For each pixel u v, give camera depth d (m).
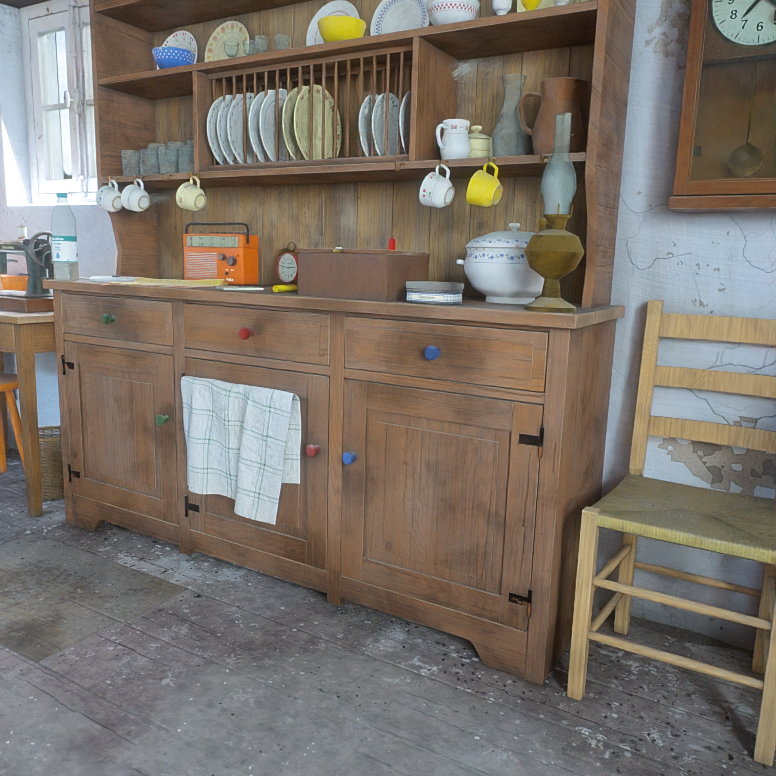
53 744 1.398
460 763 1.380
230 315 1.974
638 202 1.796
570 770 1.370
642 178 1.784
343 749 1.407
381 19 2.055
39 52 3.108
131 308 2.182
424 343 1.667
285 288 1.989
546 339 1.515
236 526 2.085
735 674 1.415
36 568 2.163
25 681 1.598
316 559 1.941
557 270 1.502
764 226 1.662
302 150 2.034
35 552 2.277
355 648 1.775
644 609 1.941
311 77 2.006
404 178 2.048
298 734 1.448
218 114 2.138
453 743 1.437
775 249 1.657
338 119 2.173
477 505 1.662
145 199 2.311
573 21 1.623
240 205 2.453
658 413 1.846
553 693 1.612
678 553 1.872
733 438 1.705
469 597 1.706
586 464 1.758
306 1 2.194
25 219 3.130
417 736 1.454
